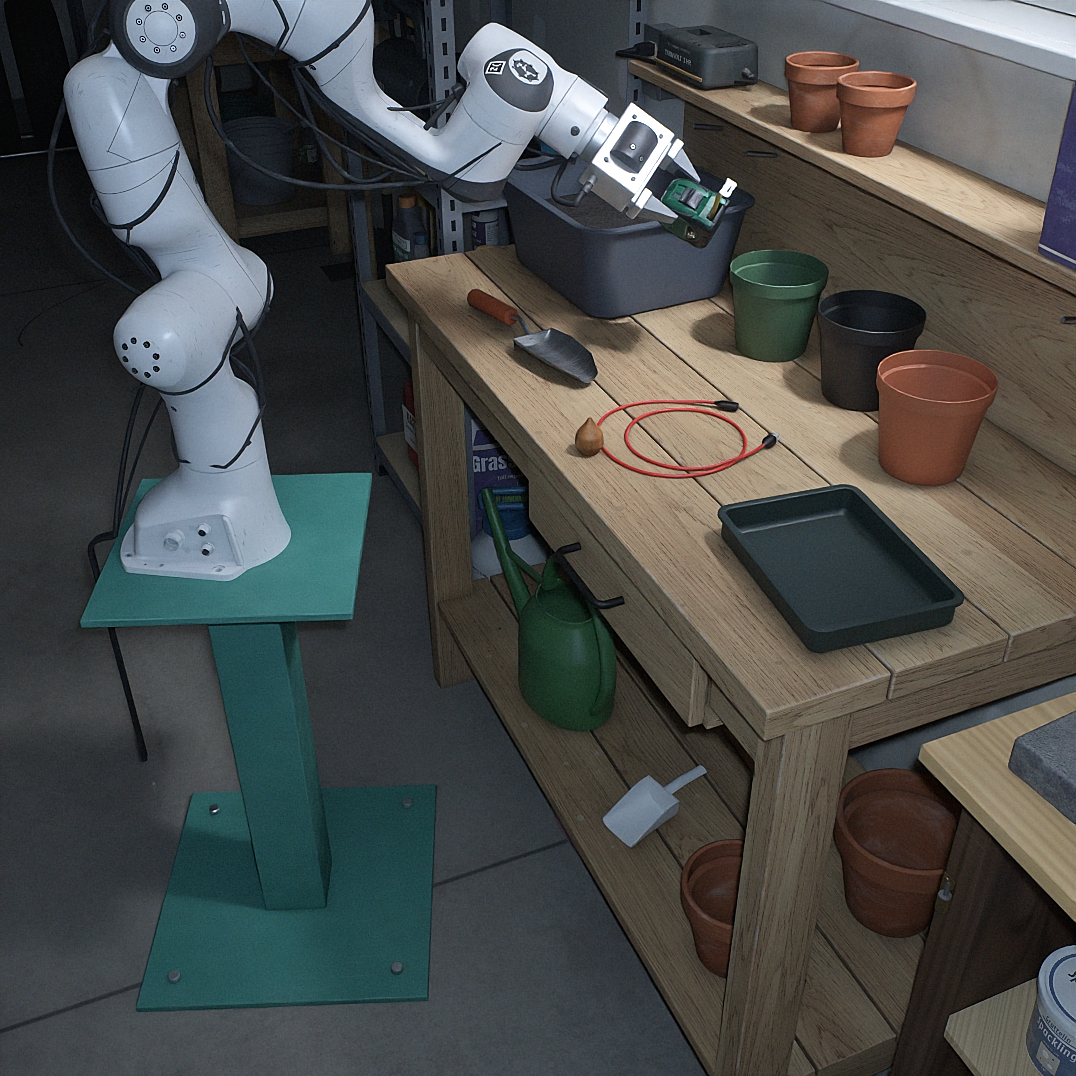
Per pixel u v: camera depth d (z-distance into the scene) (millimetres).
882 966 1669
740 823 1893
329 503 1730
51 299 4155
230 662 1712
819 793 1219
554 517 1562
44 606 2726
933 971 1234
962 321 1550
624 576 1388
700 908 1581
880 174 1490
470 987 1903
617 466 1464
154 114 1330
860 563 1289
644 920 1736
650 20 2152
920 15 1477
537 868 2096
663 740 2038
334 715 2421
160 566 1597
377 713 2424
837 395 1573
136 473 3199
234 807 2203
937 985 1233
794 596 1243
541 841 2146
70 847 2145
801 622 1160
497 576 2428
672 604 1245
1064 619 1216
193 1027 1850
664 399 1605
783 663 1160
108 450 3300
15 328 3961
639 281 1788
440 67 2034
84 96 1299
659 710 2099
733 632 1200
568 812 1907
